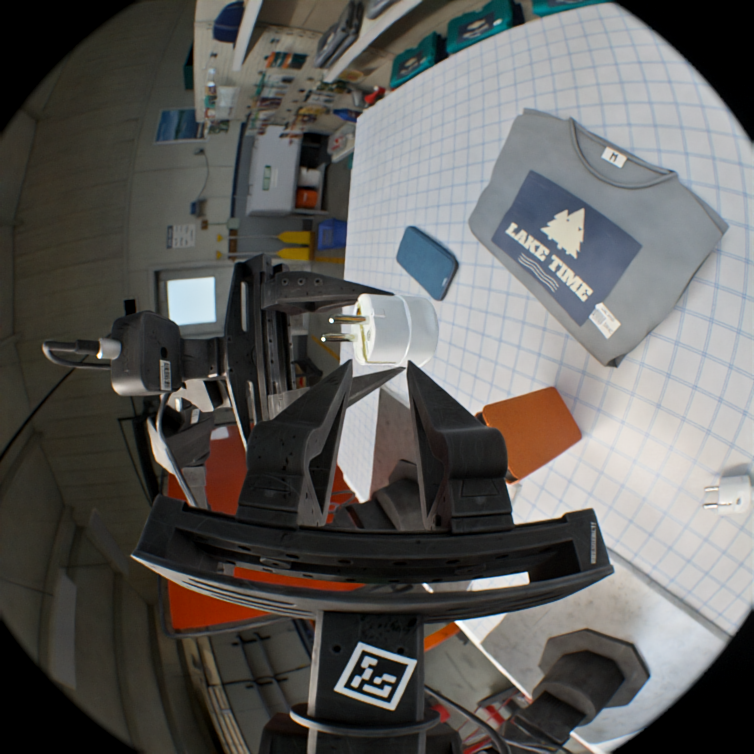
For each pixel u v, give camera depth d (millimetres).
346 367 144
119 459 3374
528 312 364
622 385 258
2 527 1148
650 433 227
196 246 3073
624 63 119
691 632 105
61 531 2490
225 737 2416
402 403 638
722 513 120
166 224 2770
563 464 333
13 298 1802
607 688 149
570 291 279
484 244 378
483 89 319
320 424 105
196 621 868
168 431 257
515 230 327
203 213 2953
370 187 670
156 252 2838
